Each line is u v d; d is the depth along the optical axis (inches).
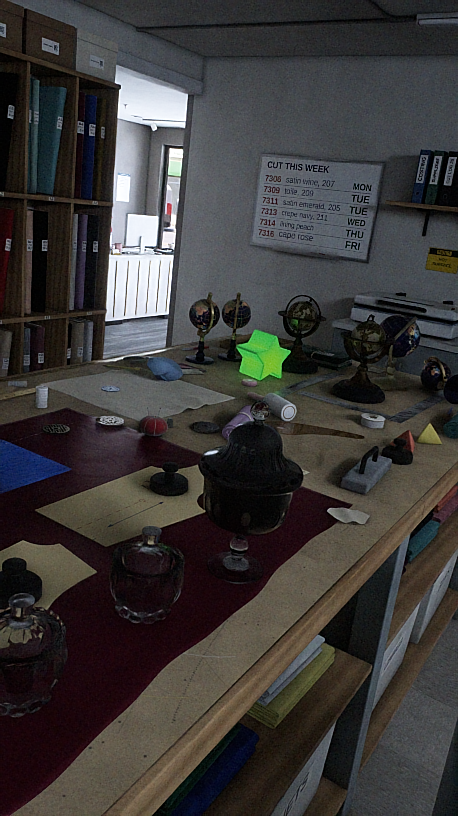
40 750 26.66
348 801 65.52
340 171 173.59
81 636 33.71
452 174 150.18
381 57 163.12
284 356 89.20
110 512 46.87
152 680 31.27
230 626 35.99
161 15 150.81
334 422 73.83
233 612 37.20
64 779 25.53
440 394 91.79
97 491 49.86
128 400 72.66
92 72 141.19
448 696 85.71
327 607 39.61
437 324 147.23
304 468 59.50
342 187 174.11
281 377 90.81
